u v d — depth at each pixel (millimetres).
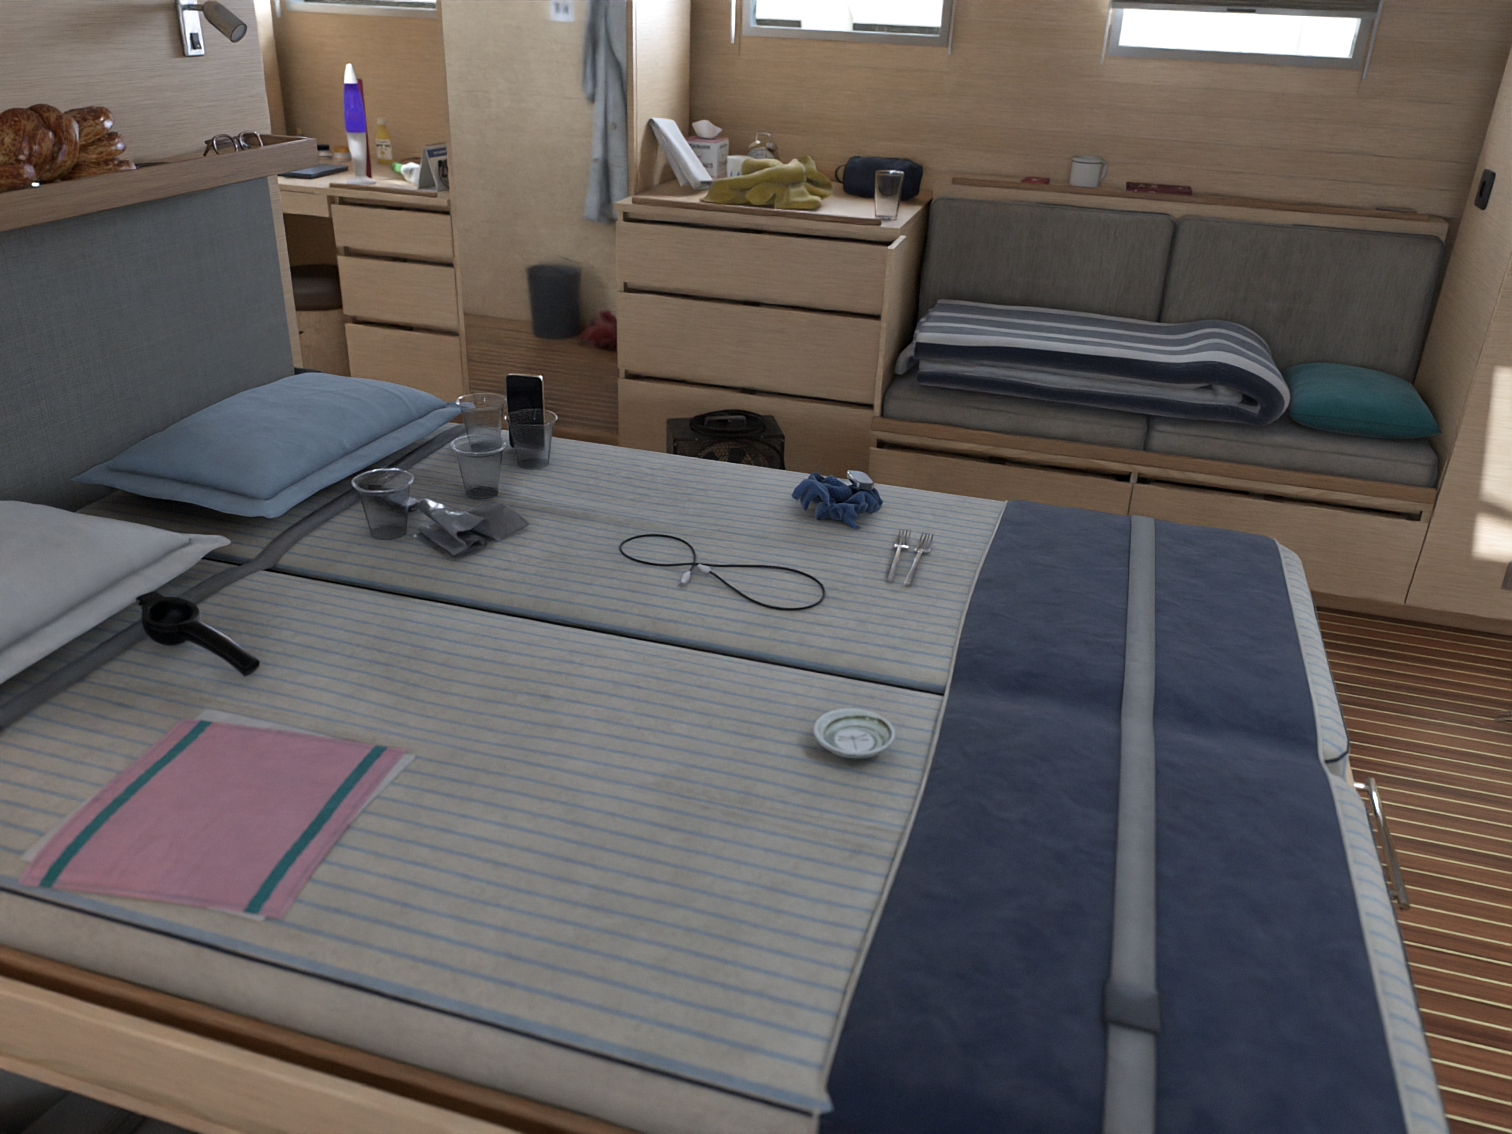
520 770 1380
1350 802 1390
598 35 3296
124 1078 1177
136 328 2143
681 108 3702
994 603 1766
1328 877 1242
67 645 1592
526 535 1949
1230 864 1256
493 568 1839
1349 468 2877
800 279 3264
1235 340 3053
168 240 2183
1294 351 3249
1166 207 3292
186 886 1191
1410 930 2012
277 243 2523
